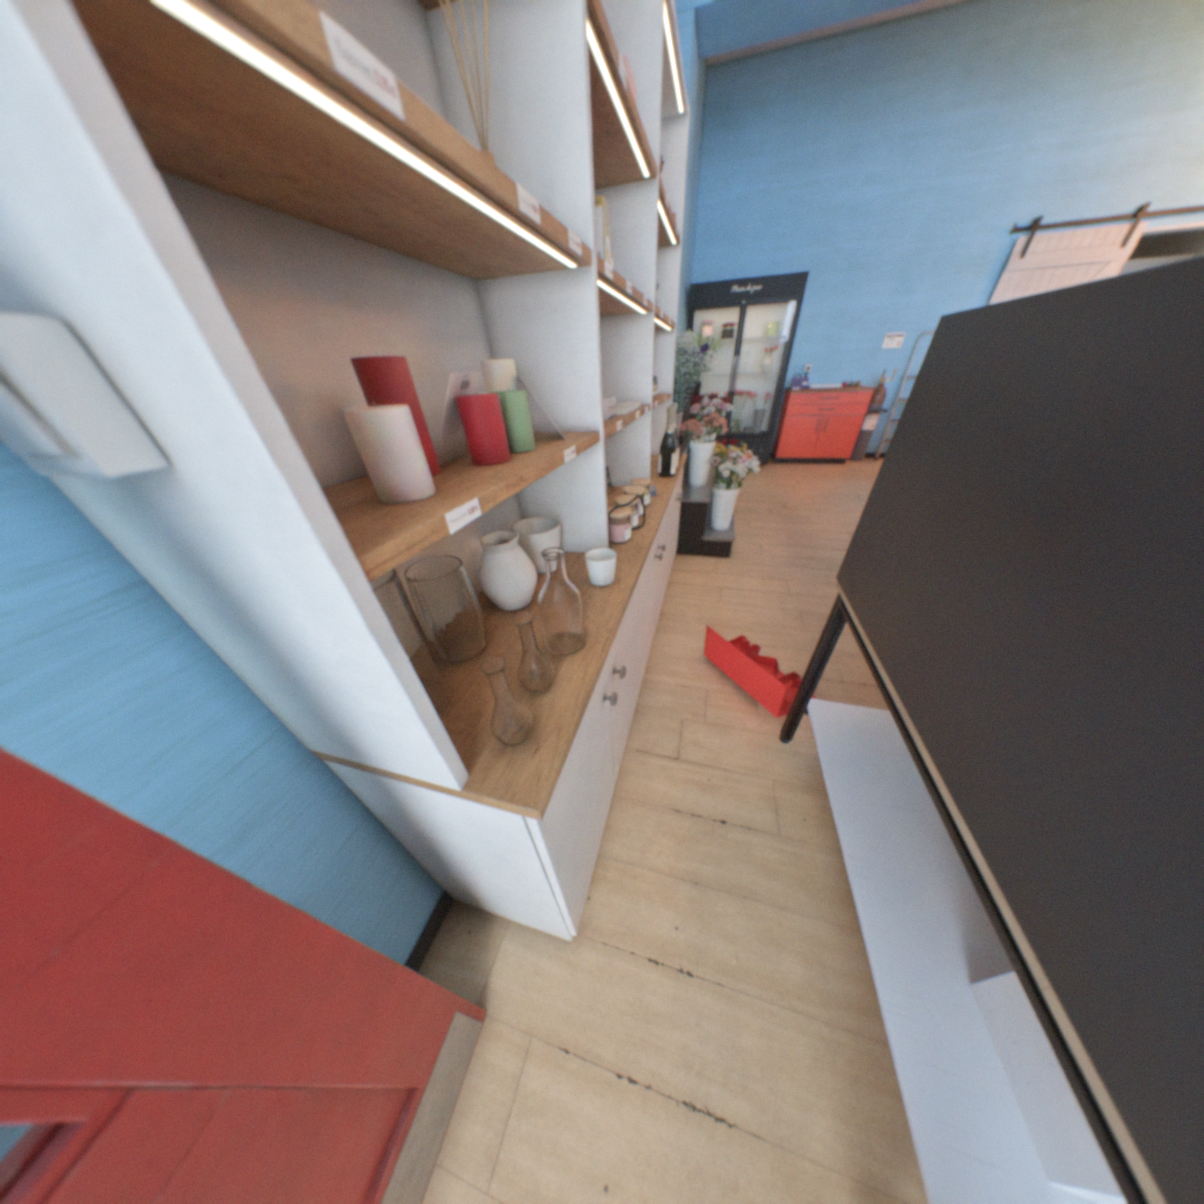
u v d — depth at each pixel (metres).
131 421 0.230
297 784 0.536
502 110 0.611
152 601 0.369
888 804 0.924
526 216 0.468
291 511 0.248
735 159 3.848
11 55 0.139
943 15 3.093
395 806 0.612
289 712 0.474
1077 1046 0.310
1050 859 0.346
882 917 0.738
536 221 0.487
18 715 0.303
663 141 1.535
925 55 3.221
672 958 0.867
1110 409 0.343
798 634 1.874
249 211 0.397
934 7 3.072
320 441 0.499
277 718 0.498
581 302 0.736
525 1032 0.779
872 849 0.841
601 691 0.779
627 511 1.086
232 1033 0.300
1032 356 0.438
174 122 0.274
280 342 0.440
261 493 0.245
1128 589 0.311
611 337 1.373
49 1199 0.214
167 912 0.252
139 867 0.236
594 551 0.928
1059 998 0.323
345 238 0.497
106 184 0.157
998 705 0.423
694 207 4.018
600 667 0.679
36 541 0.301
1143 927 0.274
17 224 0.179
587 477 0.951
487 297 0.774
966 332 0.565
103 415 0.219
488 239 0.539
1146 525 0.304
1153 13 2.865
